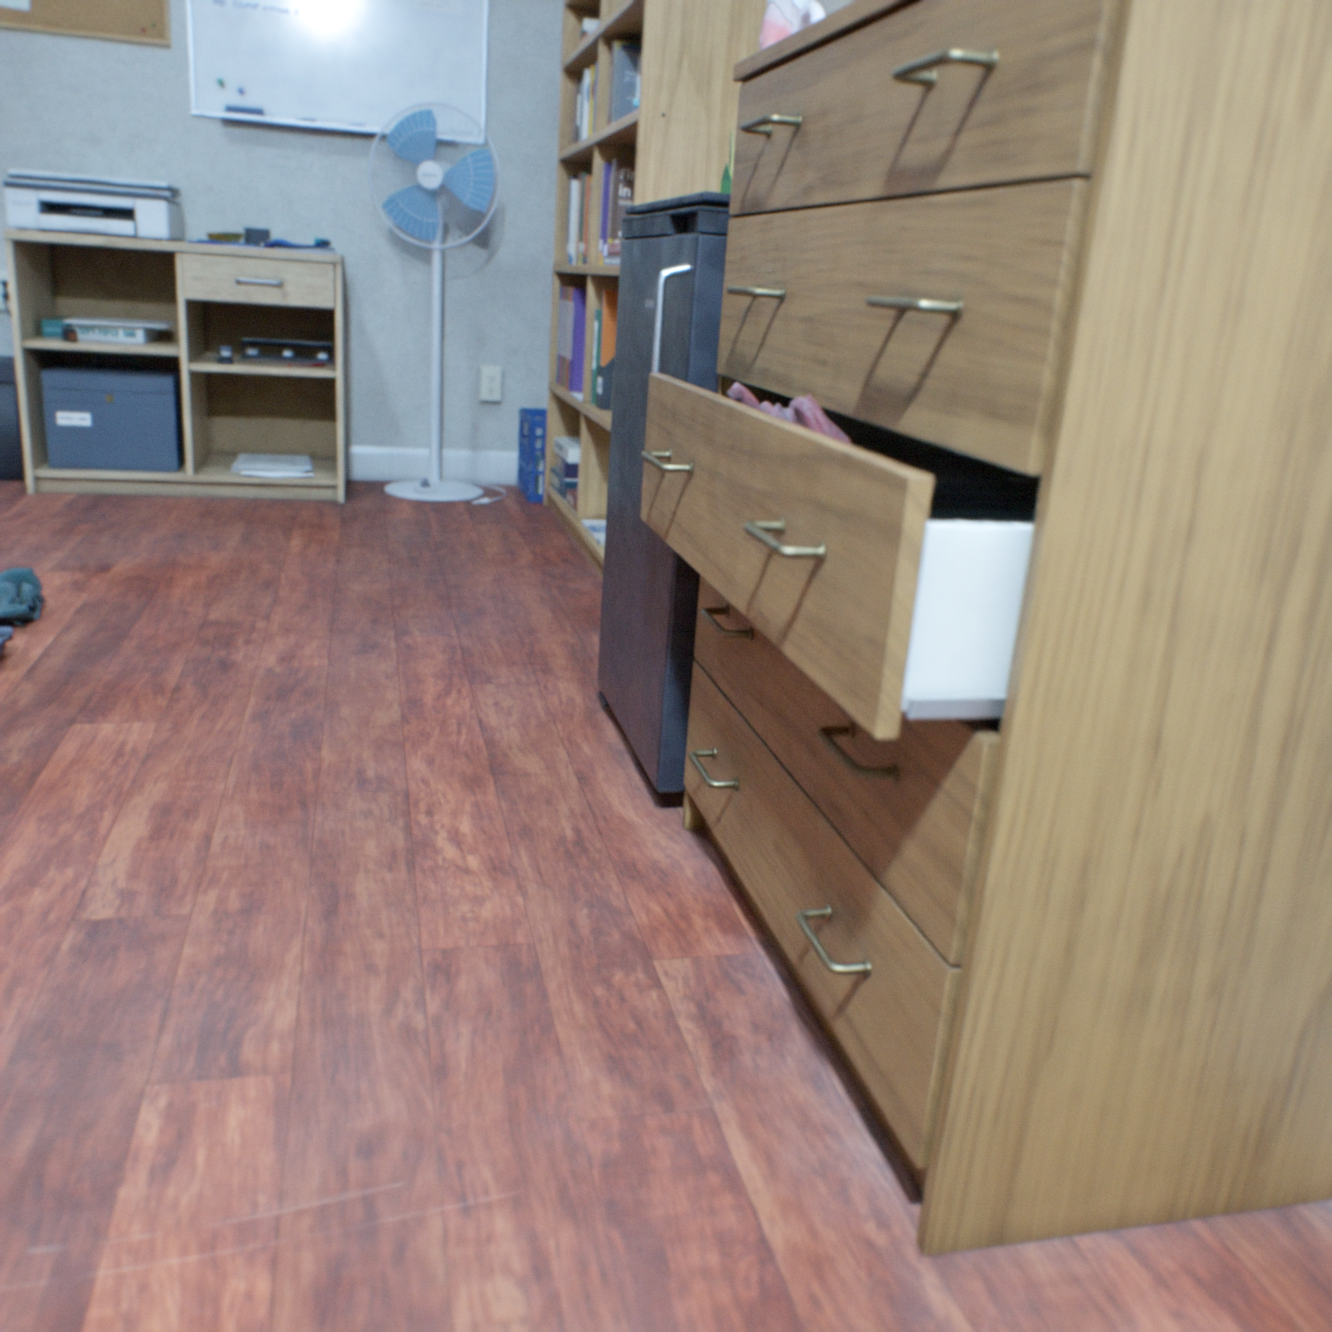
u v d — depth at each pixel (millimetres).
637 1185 1020
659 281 1505
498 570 3067
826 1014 1146
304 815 1647
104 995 1222
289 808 1664
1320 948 964
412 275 4029
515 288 4121
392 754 1873
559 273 3738
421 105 3650
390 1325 868
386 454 4178
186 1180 988
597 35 3021
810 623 944
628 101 2951
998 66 825
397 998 1253
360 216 3936
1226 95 723
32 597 2400
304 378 4029
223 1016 1202
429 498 3885
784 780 1257
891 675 813
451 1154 1039
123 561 2883
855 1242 976
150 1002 1216
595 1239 959
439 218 3768
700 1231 975
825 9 2368
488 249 4061
